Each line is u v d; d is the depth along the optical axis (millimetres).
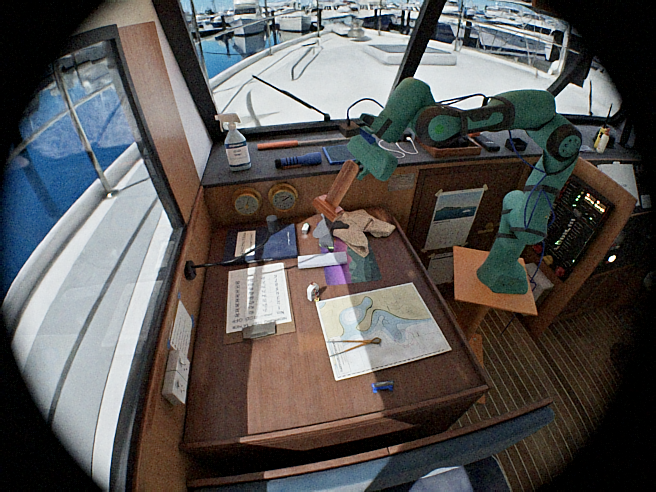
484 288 1183
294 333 898
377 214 1360
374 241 1216
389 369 804
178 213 893
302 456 852
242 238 1222
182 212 941
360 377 789
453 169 1343
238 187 1215
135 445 468
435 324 902
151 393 553
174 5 800
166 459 569
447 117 684
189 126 1117
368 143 832
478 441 685
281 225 1283
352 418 689
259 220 1345
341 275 1074
